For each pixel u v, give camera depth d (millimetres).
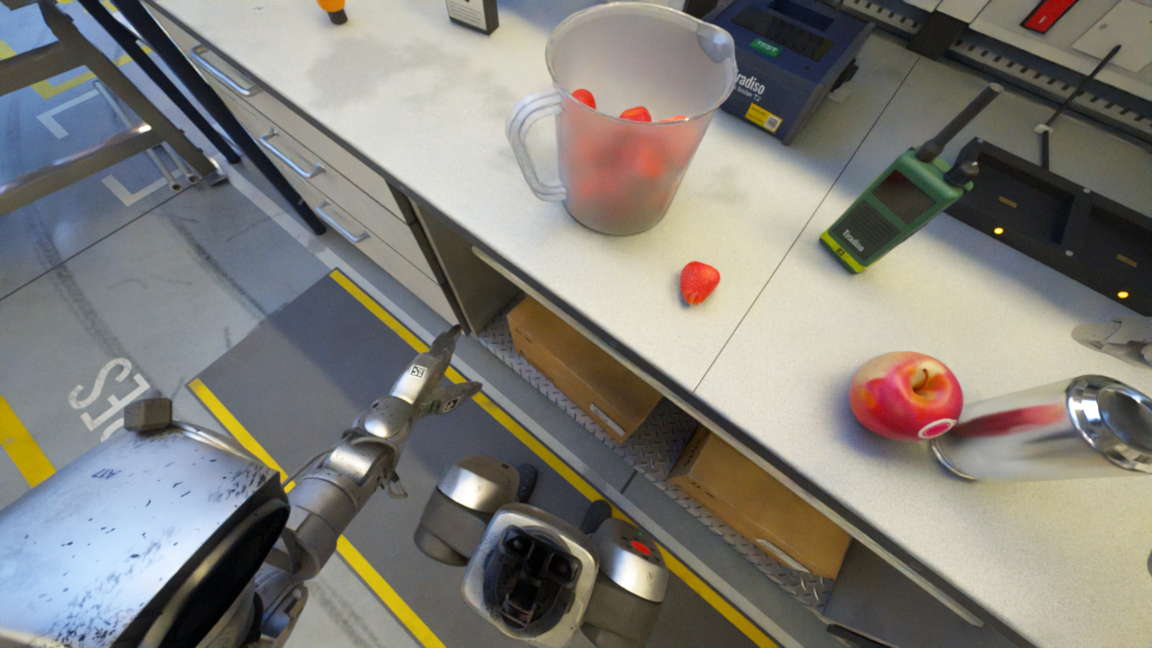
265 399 1228
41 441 1153
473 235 448
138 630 108
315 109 511
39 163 1579
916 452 361
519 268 431
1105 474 262
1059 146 548
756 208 475
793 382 384
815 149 523
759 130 534
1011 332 419
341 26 587
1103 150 549
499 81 551
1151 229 464
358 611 1019
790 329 409
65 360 1255
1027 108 580
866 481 349
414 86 539
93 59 1185
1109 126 627
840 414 373
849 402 379
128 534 116
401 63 558
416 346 1323
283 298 1380
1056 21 515
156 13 789
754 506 846
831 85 500
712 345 397
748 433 364
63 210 1491
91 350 1272
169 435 145
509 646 999
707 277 396
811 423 368
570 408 1114
